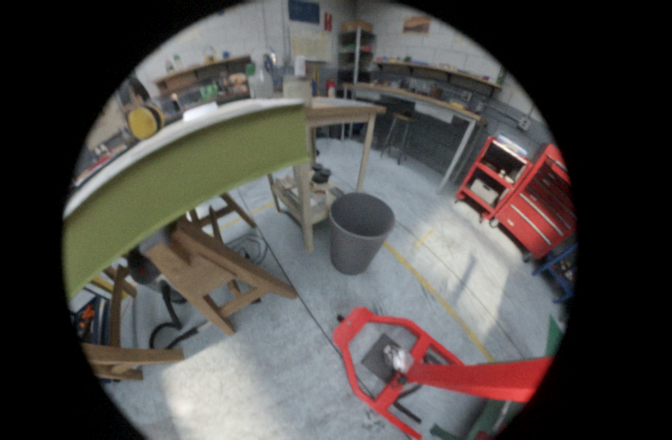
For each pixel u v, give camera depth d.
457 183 1.649
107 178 0.098
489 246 1.057
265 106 0.186
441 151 1.612
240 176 0.259
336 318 0.766
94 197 0.100
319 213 0.886
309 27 1.017
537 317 0.607
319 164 1.056
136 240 0.184
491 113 0.834
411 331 0.694
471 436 0.233
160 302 0.783
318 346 0.707
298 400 0.550
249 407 0.511
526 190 0.718
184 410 0.436
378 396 0.506
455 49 0.644
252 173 0.270
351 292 0.874
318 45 1.276
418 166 1.870
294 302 0.841
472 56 0.576
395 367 0.529
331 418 0.498
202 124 0.153
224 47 0.849
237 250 1.042
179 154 0.167
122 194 0.135
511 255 0.990
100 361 0.205
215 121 0.157
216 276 0.368
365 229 0.930
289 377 0.615
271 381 0.599
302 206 0.712
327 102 0.477
